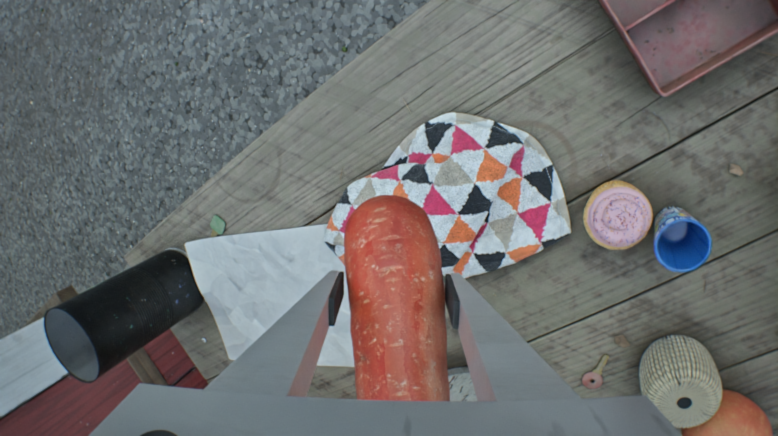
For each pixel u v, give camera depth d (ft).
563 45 1.418
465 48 1.529
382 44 1.623
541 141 1.526
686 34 1.270
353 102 1.721
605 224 1.355
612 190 1.366
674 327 1.522
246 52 4.832
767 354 1.429
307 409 0.221
